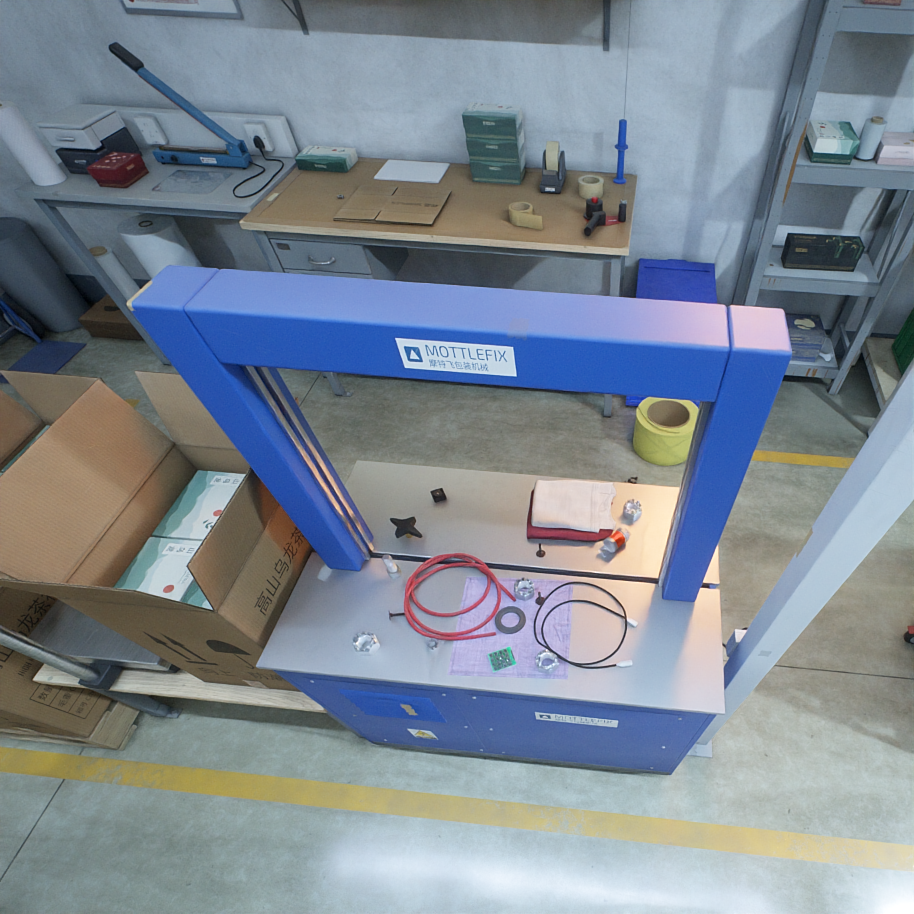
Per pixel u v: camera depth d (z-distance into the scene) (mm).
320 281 674
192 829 1552
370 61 2047
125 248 2792
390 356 665
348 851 1527
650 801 1617
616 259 1956
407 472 1326
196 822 1563
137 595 838
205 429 1177
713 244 2486
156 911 1439
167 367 2763
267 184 2132
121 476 1102
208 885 1475
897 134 1973
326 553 1101
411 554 1185
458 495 1286
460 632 1067
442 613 1092
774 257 2380
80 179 2132
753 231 2381
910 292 2581
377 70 2068
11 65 2172
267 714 1747
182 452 1236
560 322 632
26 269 2658
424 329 628
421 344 645
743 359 619
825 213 2330
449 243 1974
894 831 1582
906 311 2662
